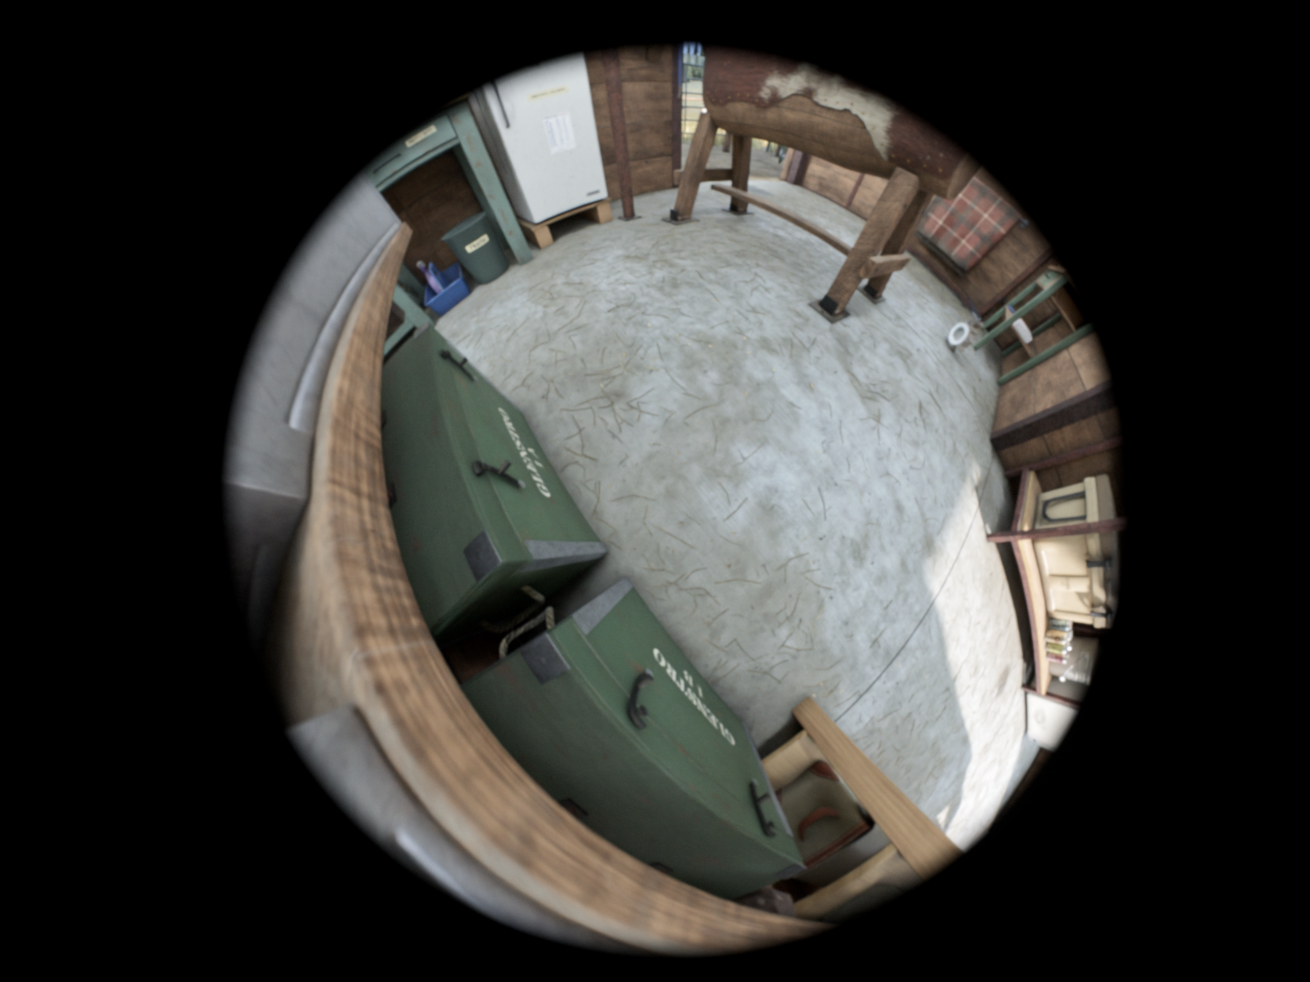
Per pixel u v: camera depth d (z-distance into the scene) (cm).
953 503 61.6
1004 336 81.3
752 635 54.8
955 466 64.6
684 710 29.8
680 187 73.8
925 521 60.2
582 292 77.7
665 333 72.0
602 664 22.7
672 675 36.9
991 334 65.9
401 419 22.5
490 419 37.3
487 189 41.1
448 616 19.1
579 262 83.4
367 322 5.4
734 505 61.0
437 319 80.2
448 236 53.8
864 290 82.7
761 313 75.0
